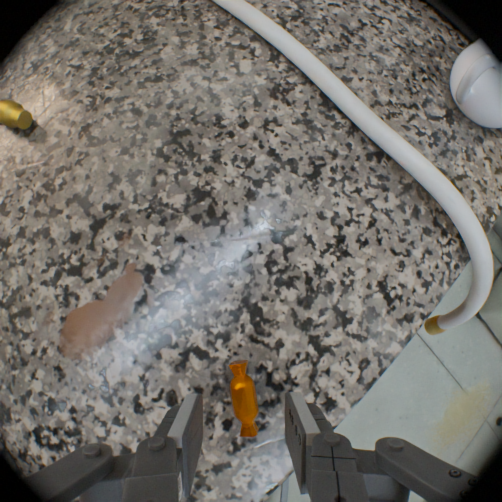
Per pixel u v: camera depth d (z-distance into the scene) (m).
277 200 0.170
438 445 1.023
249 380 0.136
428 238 0.172
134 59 0.186
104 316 0.150
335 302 0.160
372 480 0.069
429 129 0.189
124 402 0.142
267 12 0.203
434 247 0.171
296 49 0.181
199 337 0.152
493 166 0.188
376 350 0.156
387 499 0.068
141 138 0.174
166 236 0.162
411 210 0.175
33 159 0.167
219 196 0.169
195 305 0.155
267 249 0.164
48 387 0.141
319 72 0.178
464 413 1.052
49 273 0.153
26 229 0.157
